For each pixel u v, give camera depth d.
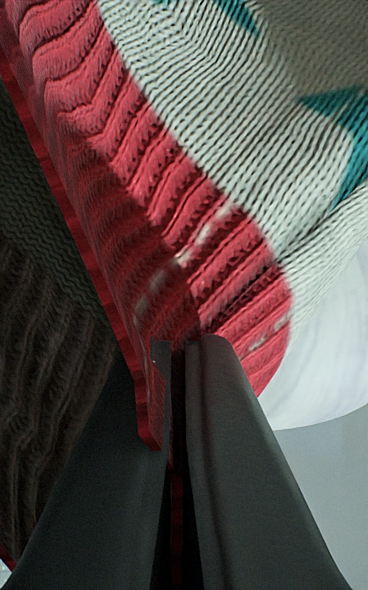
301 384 0.149
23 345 0.105
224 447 0.080
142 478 0.077
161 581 0.078
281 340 0.103
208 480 0.077
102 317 0.112
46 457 0.101
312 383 0.150
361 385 0.152
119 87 0.097
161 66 0.102
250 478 0.077
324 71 0.107
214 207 0.099
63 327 0.109
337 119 0.104
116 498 0.075
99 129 0.094
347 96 0.105
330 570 0.069
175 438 0.084
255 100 0.104
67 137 0.088
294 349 0.147
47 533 0.072
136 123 0.098
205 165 0.100
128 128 0.097
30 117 0.072
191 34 0.105
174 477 0.081
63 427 0.104
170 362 0.090
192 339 0.097
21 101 0.071
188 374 0.089
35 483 0.098
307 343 0.147
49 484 0.100
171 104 0.101
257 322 0.100
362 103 0.105
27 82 0.076
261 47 0.107
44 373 0.105
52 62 0.088
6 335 0.104
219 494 0.075
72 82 0.091
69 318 0.110
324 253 0.103
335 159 0.103
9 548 0.089
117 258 0.093
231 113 0.103
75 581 0.068
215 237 0.099
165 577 0.082
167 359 0.091
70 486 0.076
